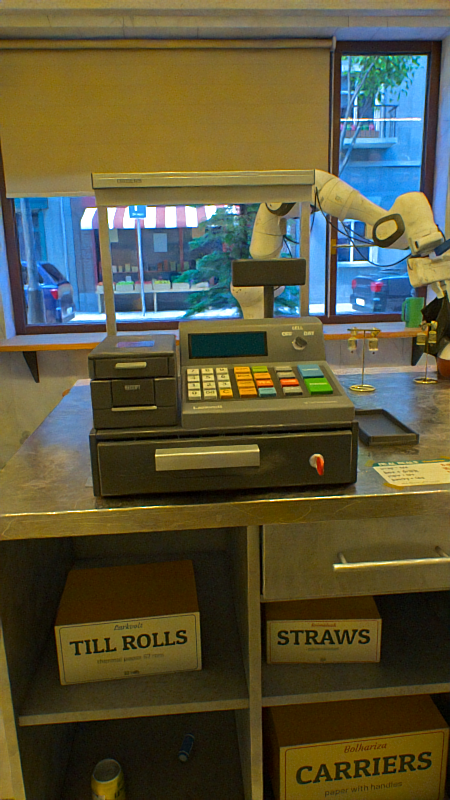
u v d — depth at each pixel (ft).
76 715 3.181
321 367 3.257
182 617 3.372
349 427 2.820
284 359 3.346
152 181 3.798
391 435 3.467
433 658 3.522
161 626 3.369
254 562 2.977
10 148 10.469
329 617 3.450
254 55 10.417
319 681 3.357
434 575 3.002
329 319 11.781
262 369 3.185
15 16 9.506
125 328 11.512
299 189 3.926
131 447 2.699
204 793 3.989
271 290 3.740
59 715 3.173
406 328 10.776
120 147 10.604
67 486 2.989
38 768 3.509
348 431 2.787
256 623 3.068
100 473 2.720
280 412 2.796
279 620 3.438
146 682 3.386
